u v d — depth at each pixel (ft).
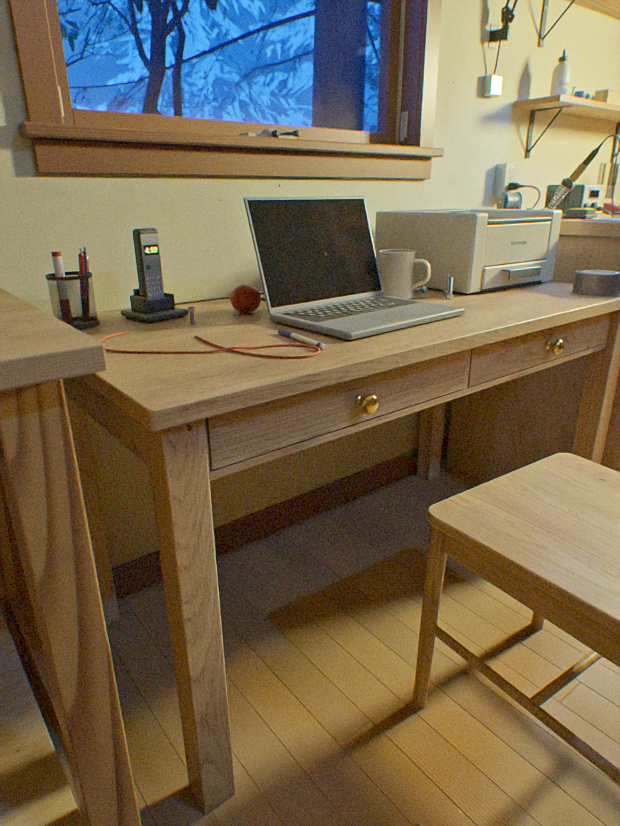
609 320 4.562
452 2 5.219
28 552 1.777
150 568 4.863
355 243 4.049
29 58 3.305
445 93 5.484
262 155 4.406
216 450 2.506
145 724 3.615
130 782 2.316
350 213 4.029
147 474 4.630
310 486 5.862
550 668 4.012
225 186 4.343
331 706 3.730
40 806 2.460
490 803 3.126
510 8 5.706
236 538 5.378
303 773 3.298
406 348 2.940
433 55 5.189
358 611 4.581
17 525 1.806
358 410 3.006
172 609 2.674
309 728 3.577
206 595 2.631
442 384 3.402
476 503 3.271
